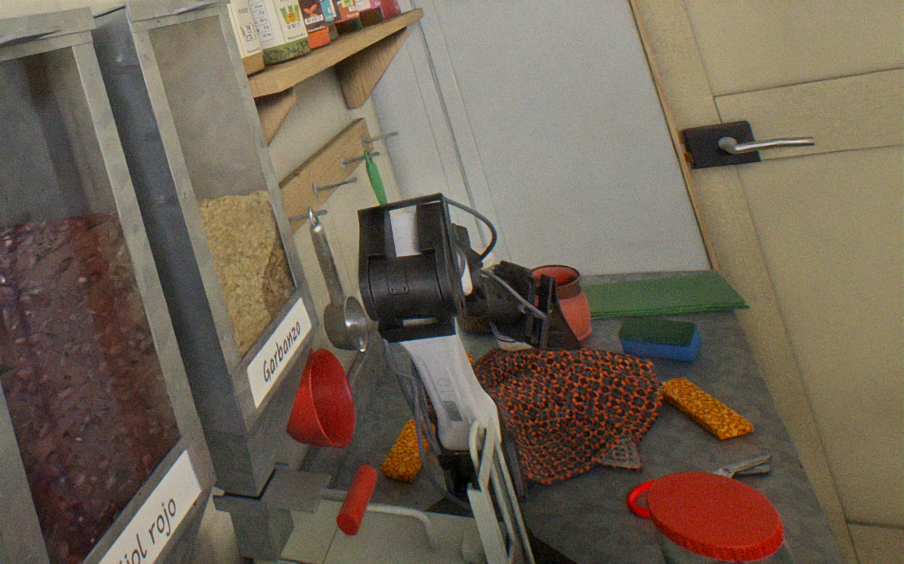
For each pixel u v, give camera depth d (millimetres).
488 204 1536
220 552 758
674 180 1345
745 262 1385
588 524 785
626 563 724
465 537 672
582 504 815
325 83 1403
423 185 1607
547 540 779
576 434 907
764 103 1337
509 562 612
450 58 1540
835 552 673
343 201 1321
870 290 1298
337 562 701
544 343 931
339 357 1132
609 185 1405
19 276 373
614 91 1380
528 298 943
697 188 1411
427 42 1561
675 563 709
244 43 804
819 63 1295
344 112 1453
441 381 725
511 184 1505
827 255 1325
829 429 1357
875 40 1250
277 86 738
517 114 1480
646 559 722
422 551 684
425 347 708
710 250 1323
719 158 1365
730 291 1145
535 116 1462
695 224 1336
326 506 784
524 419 956
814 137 1304
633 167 1379
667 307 1150
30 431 355
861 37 1260
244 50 801
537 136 1465
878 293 1293
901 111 1236
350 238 1302
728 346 1024
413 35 1576
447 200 749
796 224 1344
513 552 649
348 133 1367
